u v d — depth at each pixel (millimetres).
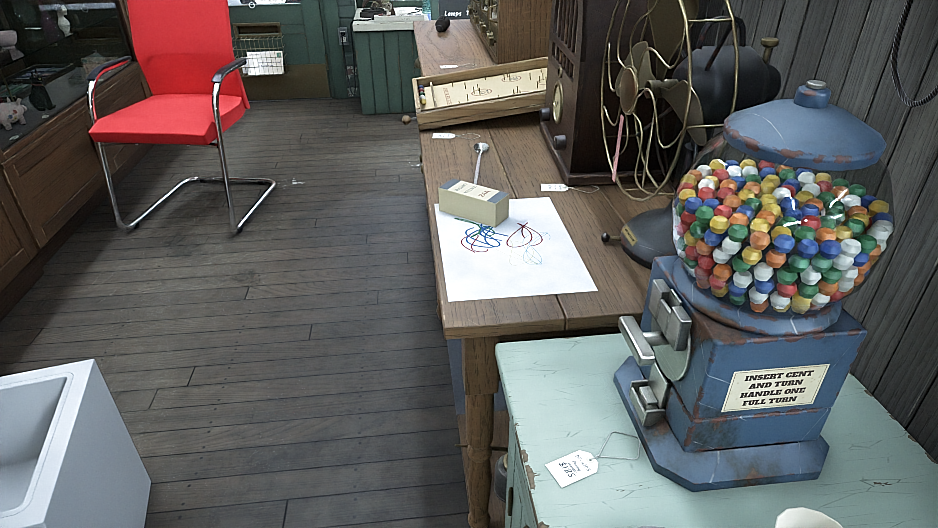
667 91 742
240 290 2147
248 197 2798
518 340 826
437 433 1575
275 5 3763
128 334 1938
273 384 1736
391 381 1743
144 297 2114
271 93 4051
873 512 548
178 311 2042
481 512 1033
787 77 852
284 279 2205
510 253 904
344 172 3036
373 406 1659
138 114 2305
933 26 613
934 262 630
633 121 1055
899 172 668
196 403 1675
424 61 1756
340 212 2660
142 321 1996
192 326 1971
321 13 3818
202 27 2408
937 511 548
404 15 3530
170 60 2478
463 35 2063
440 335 1921
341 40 3878
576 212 1017
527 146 1279
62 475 1004
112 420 1273
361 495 1416
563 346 750
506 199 976
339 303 2074
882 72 683
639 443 617
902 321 677
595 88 1019
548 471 590
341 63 3981
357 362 1814
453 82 1597
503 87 1501
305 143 3389
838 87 753
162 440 1563
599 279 843
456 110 1344
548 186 1105
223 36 2406
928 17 618
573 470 589
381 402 1672
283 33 3857
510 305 792
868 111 708
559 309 784
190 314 2027
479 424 905
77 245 2430
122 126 2246
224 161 2311
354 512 1377
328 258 2328
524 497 729
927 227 636
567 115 1102
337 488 1433
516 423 644
